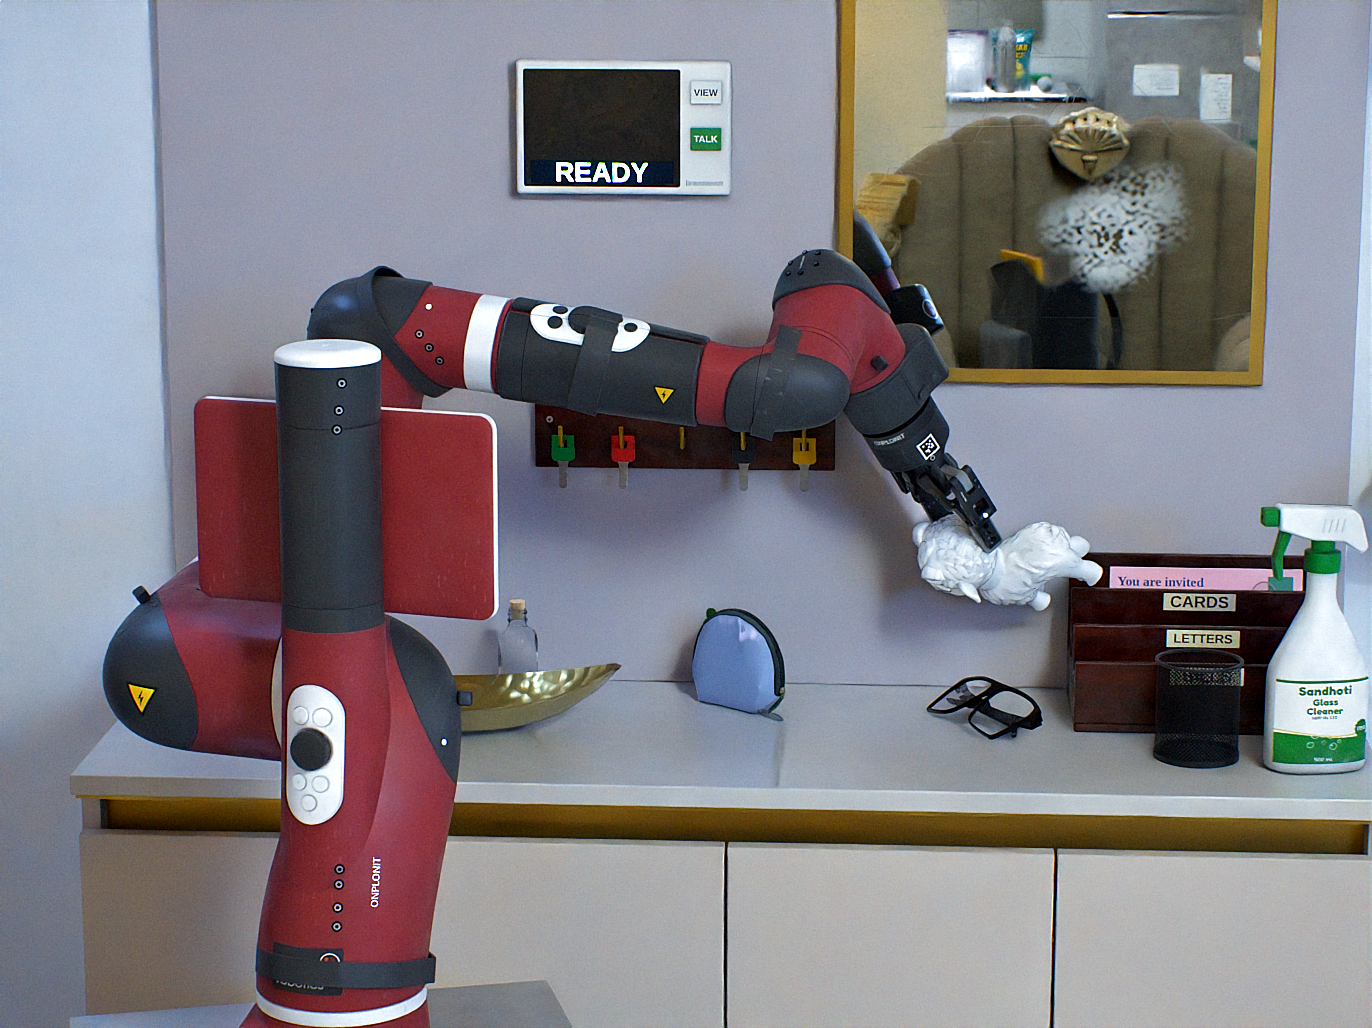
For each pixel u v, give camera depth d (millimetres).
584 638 3296
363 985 2532
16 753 3380
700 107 3154
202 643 2609
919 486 3139
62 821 3393
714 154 3163
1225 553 3237
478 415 2486
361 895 2526
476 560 2504
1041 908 2950
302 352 2463
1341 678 2962
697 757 3034
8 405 3302
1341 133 3142
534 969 2993
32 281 3273
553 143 3170
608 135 3165
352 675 2507
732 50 3162
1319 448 3208
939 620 3269
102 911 3007
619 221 3204
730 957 2979
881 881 2954
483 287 3227
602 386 2892
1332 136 3144
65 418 3301
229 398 2556
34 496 3321
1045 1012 2971
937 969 2969
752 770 2993
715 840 3002
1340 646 2964
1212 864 2931
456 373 2922
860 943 2968
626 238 3207
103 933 3012
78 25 3216
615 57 3171
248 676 2590
